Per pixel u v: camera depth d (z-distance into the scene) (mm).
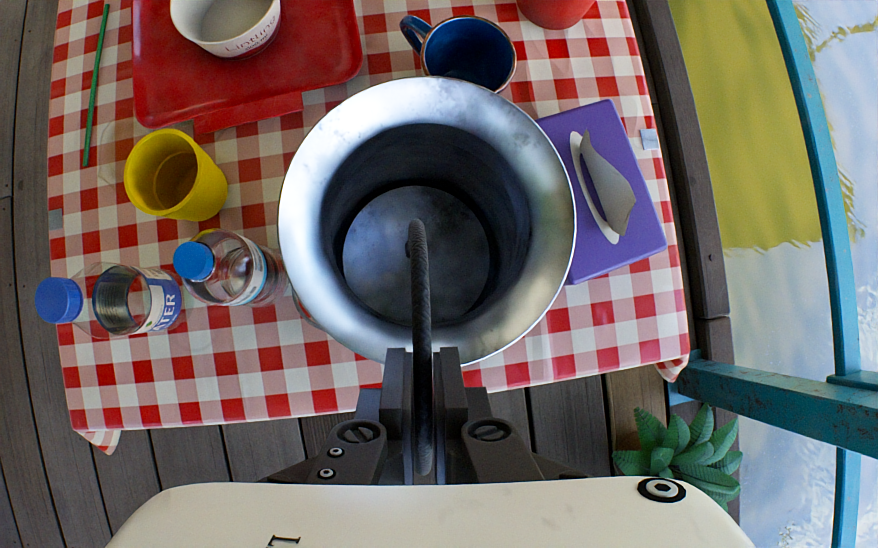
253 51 567
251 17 580
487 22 502
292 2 588
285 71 583
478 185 511
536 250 302
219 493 82
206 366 564
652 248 523
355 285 577
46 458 1232
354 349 279
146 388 558
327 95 589
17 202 1267
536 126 292
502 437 117
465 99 296
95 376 555
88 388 553
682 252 1367
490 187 485
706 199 1328
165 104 573
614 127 528
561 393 1330
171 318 513
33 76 1289
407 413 125
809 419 806
